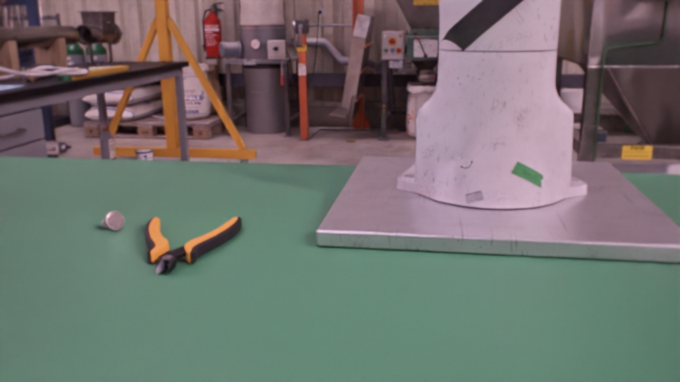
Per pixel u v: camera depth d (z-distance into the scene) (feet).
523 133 1.905
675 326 1.295
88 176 2.598
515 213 1.881
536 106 1.906
